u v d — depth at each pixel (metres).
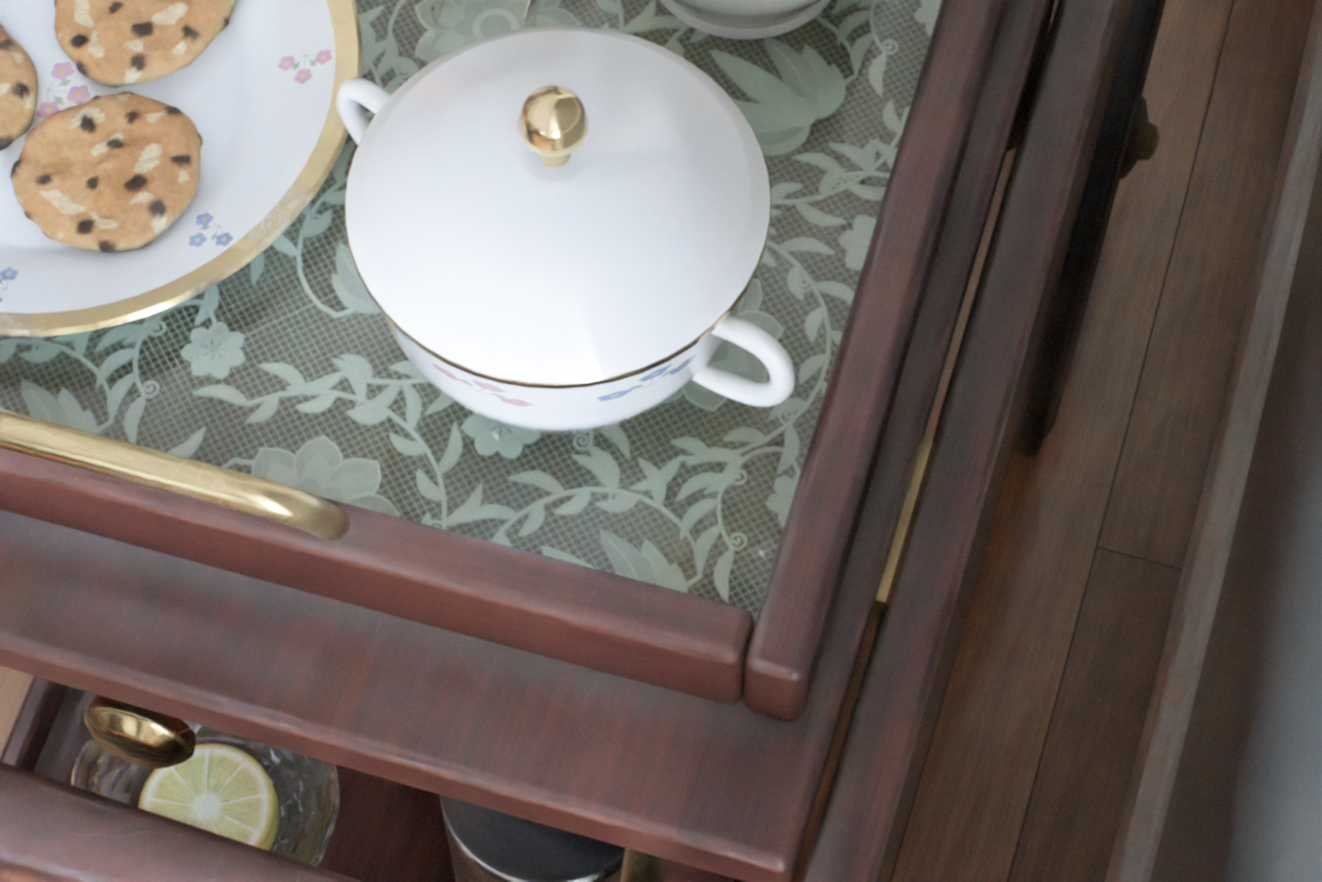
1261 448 1.386
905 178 0.757
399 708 0.731
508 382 0.689
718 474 0.752
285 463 0.755
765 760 0.723
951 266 0.784
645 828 0.718
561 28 0.728
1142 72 1.300
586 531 0.749
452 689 0.733
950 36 0.776
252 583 0.747
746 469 0.753
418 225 0.693
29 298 0.760
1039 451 1.567
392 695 0.733
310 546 0.715
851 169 0.792
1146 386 1.584
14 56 0.794
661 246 0.688
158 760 0.794
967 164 0.799
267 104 0.790
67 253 0.772
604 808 0.719
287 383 0.766
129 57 0.791
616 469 0.753
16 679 1.518
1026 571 1.536
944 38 0.776
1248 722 1.065
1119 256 1.620
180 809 1.175
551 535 0.749
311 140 0.778
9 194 0.782
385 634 0.740
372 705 0.731
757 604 0.740
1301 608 0.983
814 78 0.805
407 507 0.750
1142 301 1.607
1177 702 1.389
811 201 0.788
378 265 0.697
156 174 0.772
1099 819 1.475
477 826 0.952
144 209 0.766
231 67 0.798
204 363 0.768
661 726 0.728
